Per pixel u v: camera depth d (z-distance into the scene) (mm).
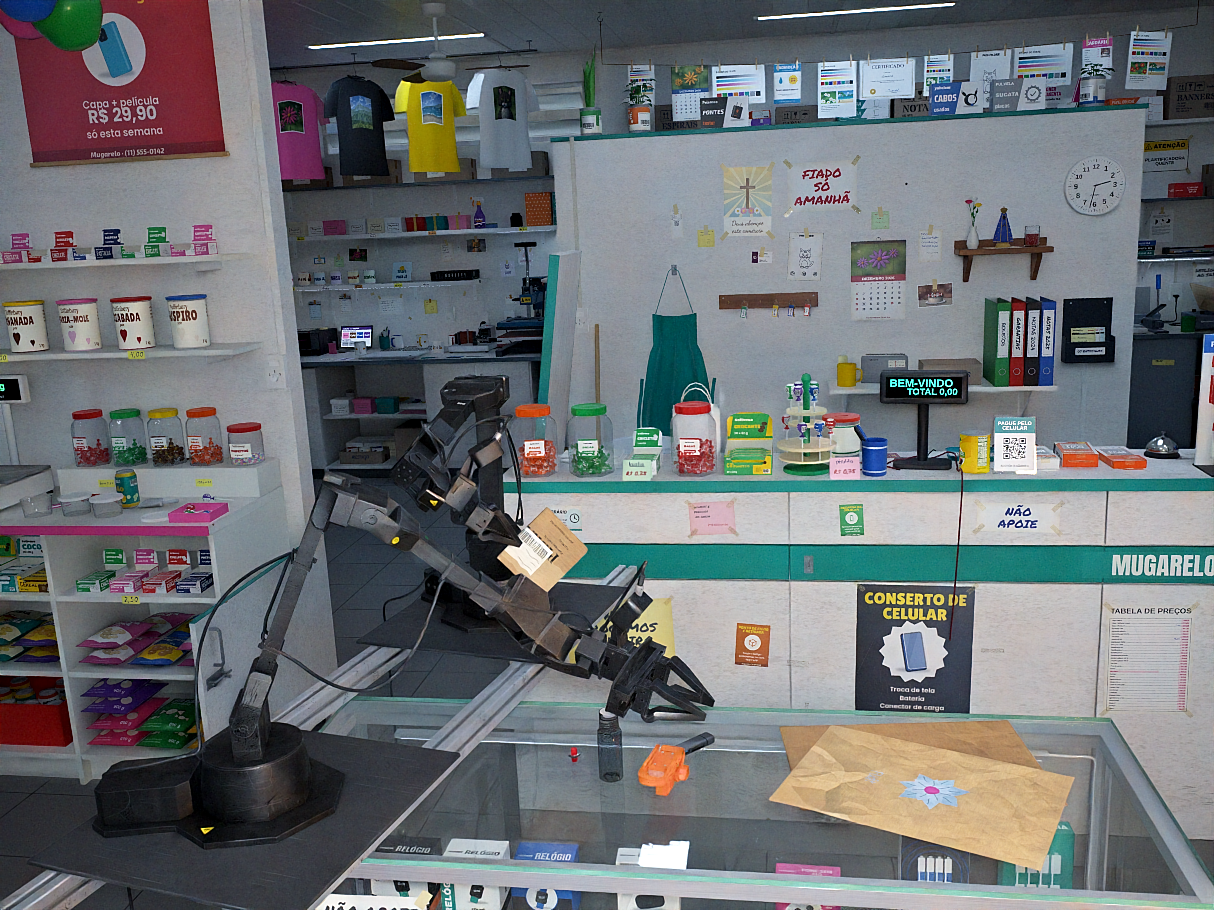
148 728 3536
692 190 4807
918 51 7203
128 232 3670
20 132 3653
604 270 4946
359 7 5712
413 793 1399
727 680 2945
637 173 4829
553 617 1402
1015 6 6574
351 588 5419
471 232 7684
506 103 7125
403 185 7689
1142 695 2774
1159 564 2697
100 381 3808
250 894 1201
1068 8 6730
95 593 3457
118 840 1321
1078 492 2690
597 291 4972
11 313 3623
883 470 2777
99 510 3532
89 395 3827
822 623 2868
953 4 6344
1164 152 7102
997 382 4493
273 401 3722
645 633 2951
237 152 3550
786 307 4841
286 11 5730
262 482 3633
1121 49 7011
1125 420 4732
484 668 4375
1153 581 2709
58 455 3899
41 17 2769
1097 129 4497
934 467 2813
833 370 4882
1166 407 6802
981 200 4628
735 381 4963
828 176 4704
